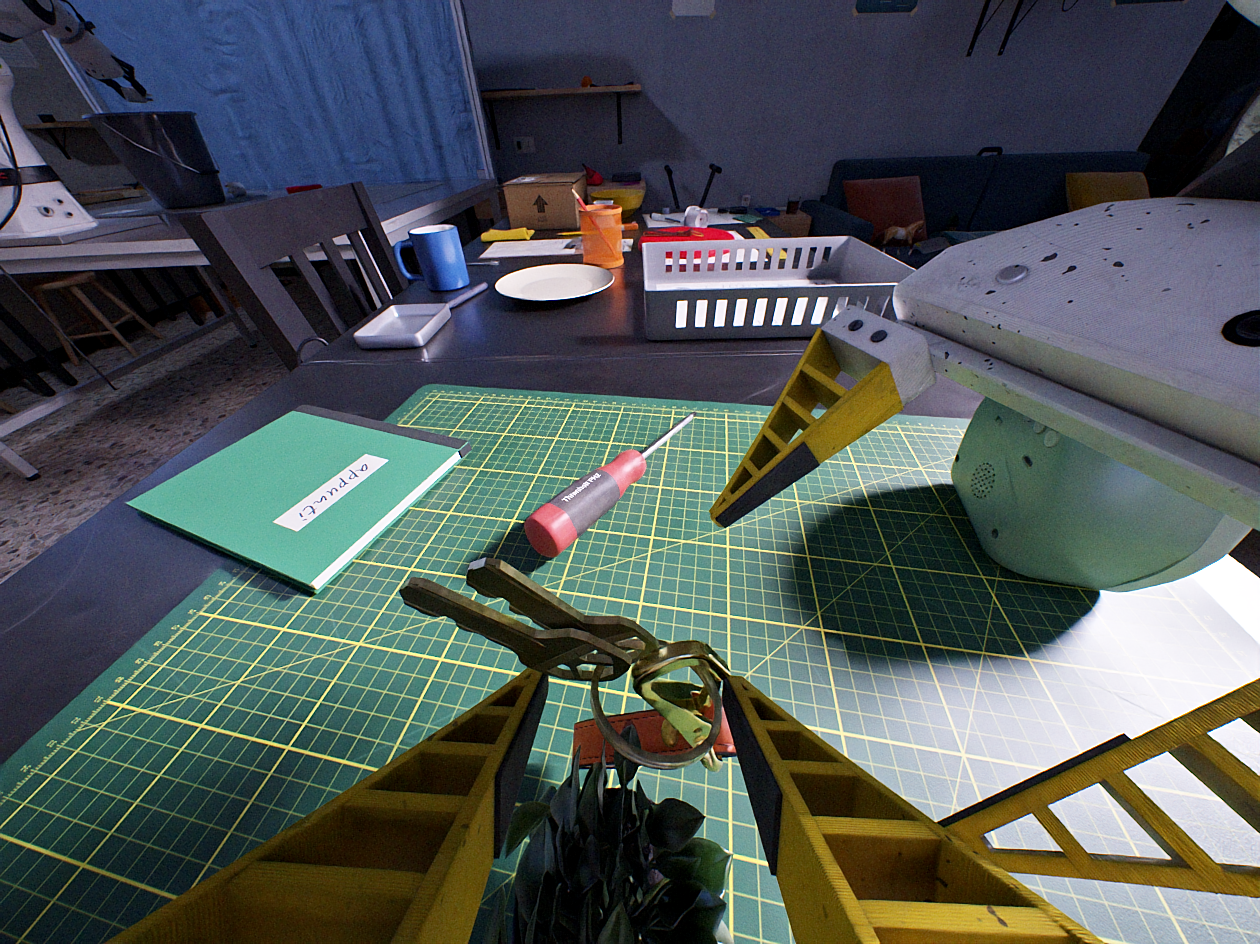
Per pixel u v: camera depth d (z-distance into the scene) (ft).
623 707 0.637
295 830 0.176
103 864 0.513
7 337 7.412
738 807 0.539
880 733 0.597
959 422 1.186
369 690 0.669
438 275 2.297
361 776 0.579
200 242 1.765
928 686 0.644
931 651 0.686
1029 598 0.753
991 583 0.780
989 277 0.345
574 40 6.819
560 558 0.862
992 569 0.803
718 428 1.204
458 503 1.000
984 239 0.370
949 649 0.687
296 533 0.892
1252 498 0.227
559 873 0.361
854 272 2.119
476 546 0.895
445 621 0.760
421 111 5.984
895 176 7.253
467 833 0.181
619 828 0.284
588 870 0.265
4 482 5.196
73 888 0.497
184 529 0.922
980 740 0.586
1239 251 0.248
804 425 0.454
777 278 2.290
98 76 4.273
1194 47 6.662
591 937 0.240
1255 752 0.560
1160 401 0.255
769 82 7.102
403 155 6.361
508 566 0.231
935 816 0.524
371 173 6.509
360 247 2.761
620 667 0.294
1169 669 0.648
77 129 8.368
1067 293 0.300
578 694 0.654
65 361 8.161
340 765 0.590
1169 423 0.260
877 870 0.188
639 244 2.931
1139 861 0.193
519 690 0.311
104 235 3.620
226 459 1.127
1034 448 0.699
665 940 0.274
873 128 7.470
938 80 7.026
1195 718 0.195
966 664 0.667
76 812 0.555
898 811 0.205
